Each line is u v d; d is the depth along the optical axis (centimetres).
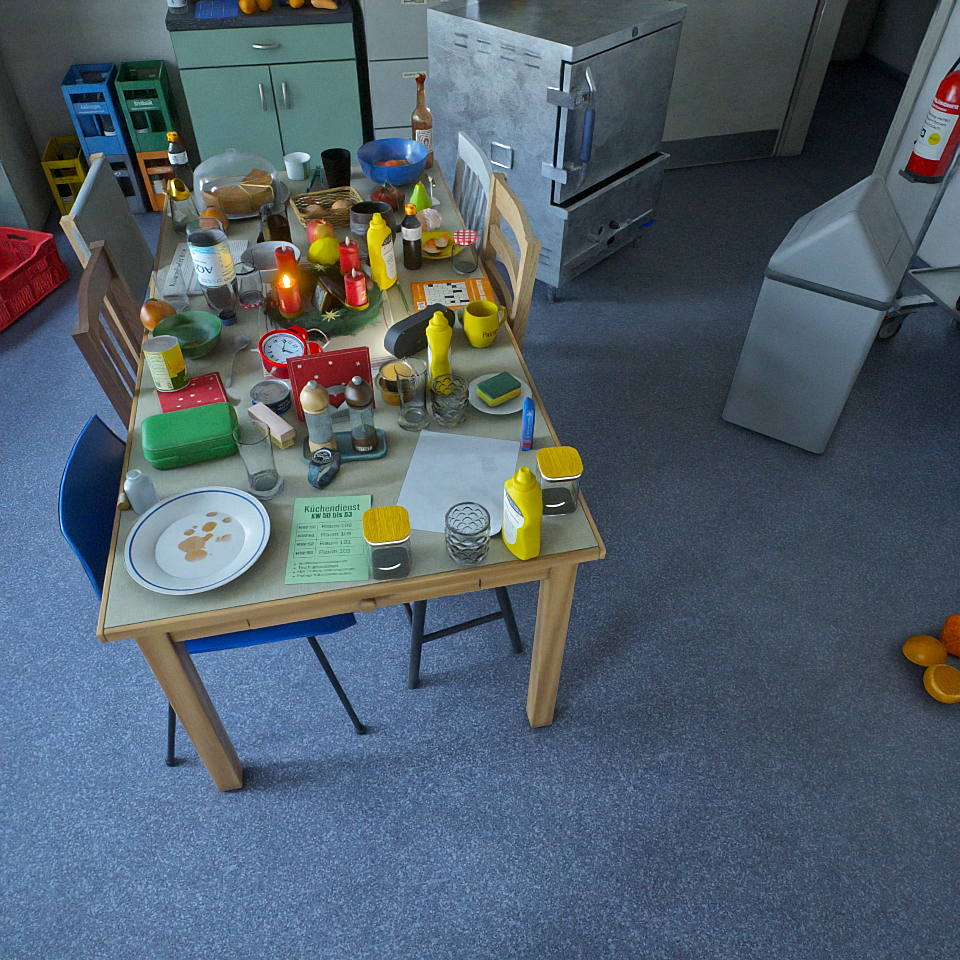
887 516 248.8
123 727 194.2
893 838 177.1
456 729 194.9
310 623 160.9
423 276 209.7
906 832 178.1
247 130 361.9
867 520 247.5
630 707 199.7
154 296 200.9
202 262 176.6
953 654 211.5
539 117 286.7
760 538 241.5
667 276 354.2
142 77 377.0
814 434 263.3
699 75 403.5
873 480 260.6
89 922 162.9
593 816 179.8
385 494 151.0
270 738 192.6
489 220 214.4
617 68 288.4
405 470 155.8
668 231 385.3
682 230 386.2
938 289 291.8
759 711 199.4
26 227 362.0
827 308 234.3
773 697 202.3
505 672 206.6
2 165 341.6
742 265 362.2
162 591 130.8
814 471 263.3
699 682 205.2
